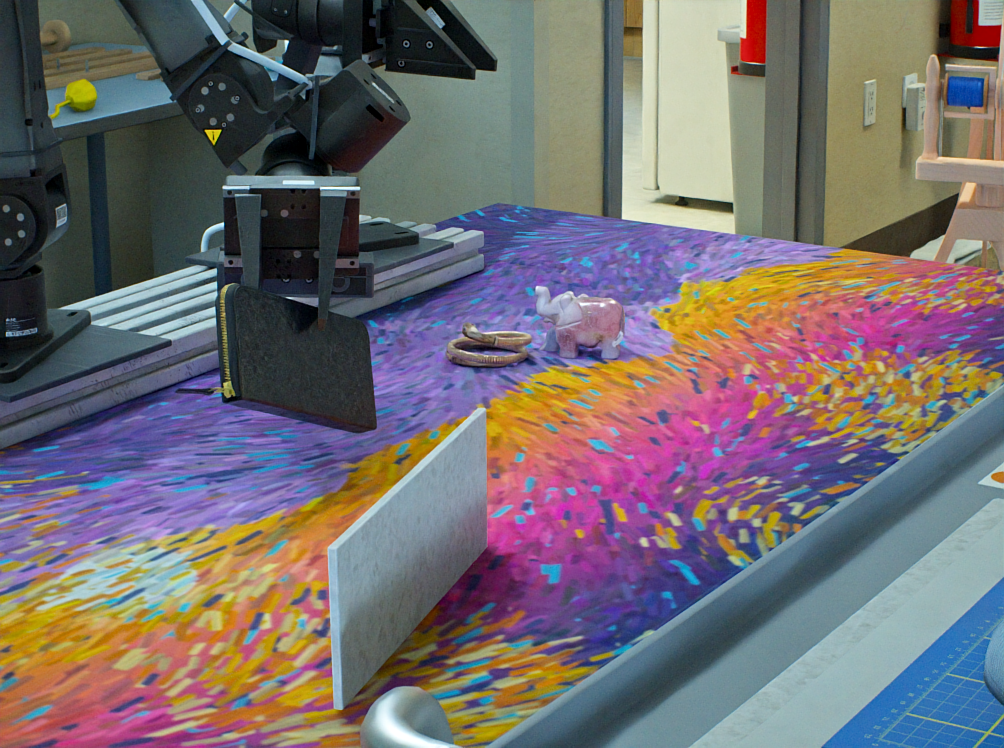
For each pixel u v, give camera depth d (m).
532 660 1.210
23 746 1.100
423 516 1.252
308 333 1.474
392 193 4.143
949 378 1.750
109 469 1.536
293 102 1.553
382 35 1.681
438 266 2.064
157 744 1.105
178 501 1.470
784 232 5.066
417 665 1.204
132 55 3.925
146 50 4.102
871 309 1.969
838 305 1.983
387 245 2.012
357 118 1.556
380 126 1.562
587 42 4.034
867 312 1.958
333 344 1.498
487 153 3.992
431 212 4.102
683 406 1.679
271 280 1.632
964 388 1.722
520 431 1.619
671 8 5.989
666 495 1.478
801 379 1.749
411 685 1.178
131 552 1.375
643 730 0.976
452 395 1.711
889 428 1.621
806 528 1.169
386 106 1.560
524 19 3.868
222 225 2.070
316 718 1.137
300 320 1.469
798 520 1.428
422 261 2.026
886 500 1.259
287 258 1.522
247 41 4.254
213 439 1.603
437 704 0.832
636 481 1.507
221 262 1.624
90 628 1.254
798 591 1.138
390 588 1.206
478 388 1.729
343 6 1.672
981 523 1.179
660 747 0.959
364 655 1.172
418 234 2.032
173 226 4.497
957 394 1.706
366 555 1.163
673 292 2.032
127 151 4.430
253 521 1.431
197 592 1.309
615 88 4.128
